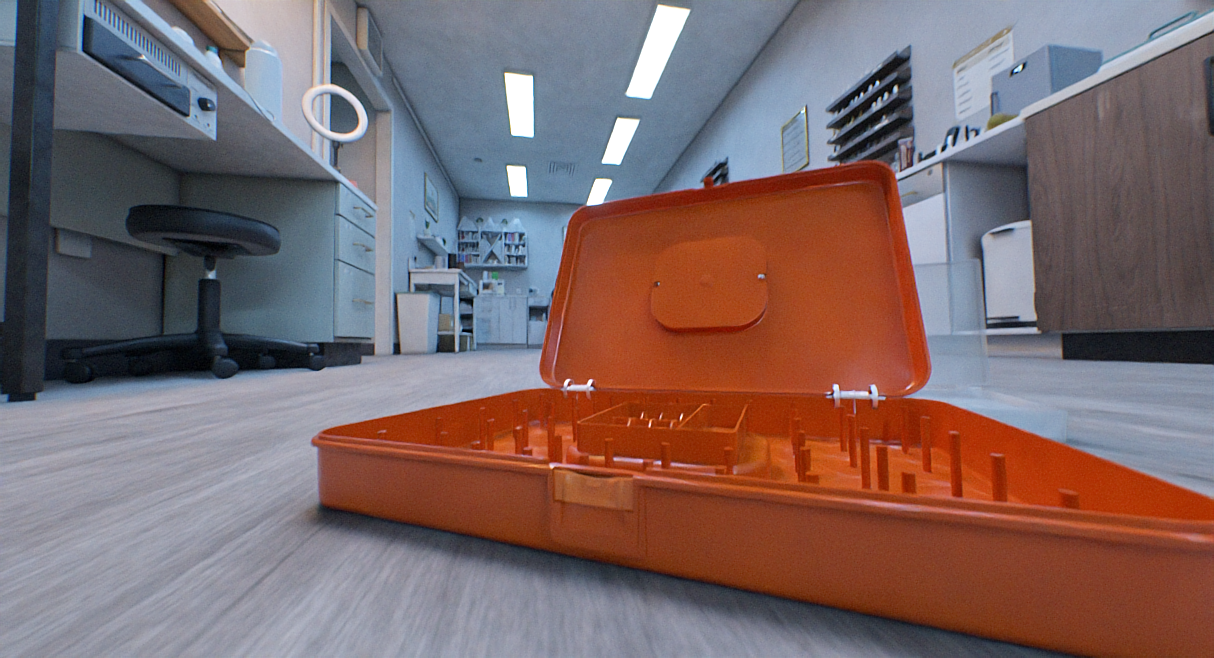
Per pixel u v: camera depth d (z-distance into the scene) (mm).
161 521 183
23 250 660
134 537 168
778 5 3293
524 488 150
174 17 1577
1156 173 999
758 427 315
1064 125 1172
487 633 108
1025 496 174
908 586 106
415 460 170
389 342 3844
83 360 1244
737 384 349
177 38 902
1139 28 1428
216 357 1095
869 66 2580
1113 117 1073
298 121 2398
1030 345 1426
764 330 360
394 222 4014
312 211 1623
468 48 3704
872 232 361
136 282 1417
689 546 127
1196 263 940
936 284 1694
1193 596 87
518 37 3583
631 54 3820
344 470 186
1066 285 1171
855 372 320
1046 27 1687
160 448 321
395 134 4067
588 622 111
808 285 362
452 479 162
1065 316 1174
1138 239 1030
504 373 1098
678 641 104
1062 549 95
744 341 362
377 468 178
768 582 119
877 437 285
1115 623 92
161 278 1512
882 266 346
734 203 426
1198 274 937
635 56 3848
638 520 131
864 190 380
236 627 112
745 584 121
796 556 116
